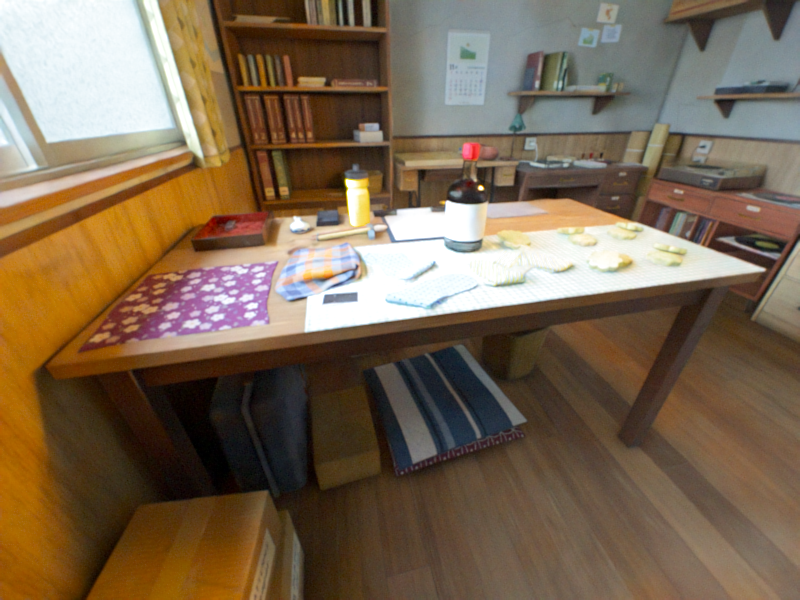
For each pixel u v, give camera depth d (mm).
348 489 1035
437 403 1179
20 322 493
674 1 2243
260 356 637
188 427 943
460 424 1106
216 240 909
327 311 635
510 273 754
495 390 1238
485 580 832
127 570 541
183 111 1084
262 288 720
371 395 1377
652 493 1017
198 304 663
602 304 783
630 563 860
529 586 820
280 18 1692
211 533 589
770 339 1692
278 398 824
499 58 2236
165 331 581
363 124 2073
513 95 2374
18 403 476
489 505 990
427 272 785
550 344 1668
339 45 1995
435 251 901
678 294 828
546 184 2258
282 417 836
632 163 2460
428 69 2174
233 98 1835
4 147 619
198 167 1174
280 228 1089
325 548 895
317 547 897
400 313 628
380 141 2093
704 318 876
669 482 1047
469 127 2414
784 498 999
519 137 2531
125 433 687
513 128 2339
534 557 874
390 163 2122
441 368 1342
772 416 1267
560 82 2226
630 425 1130
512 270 785
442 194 2616
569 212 1238
